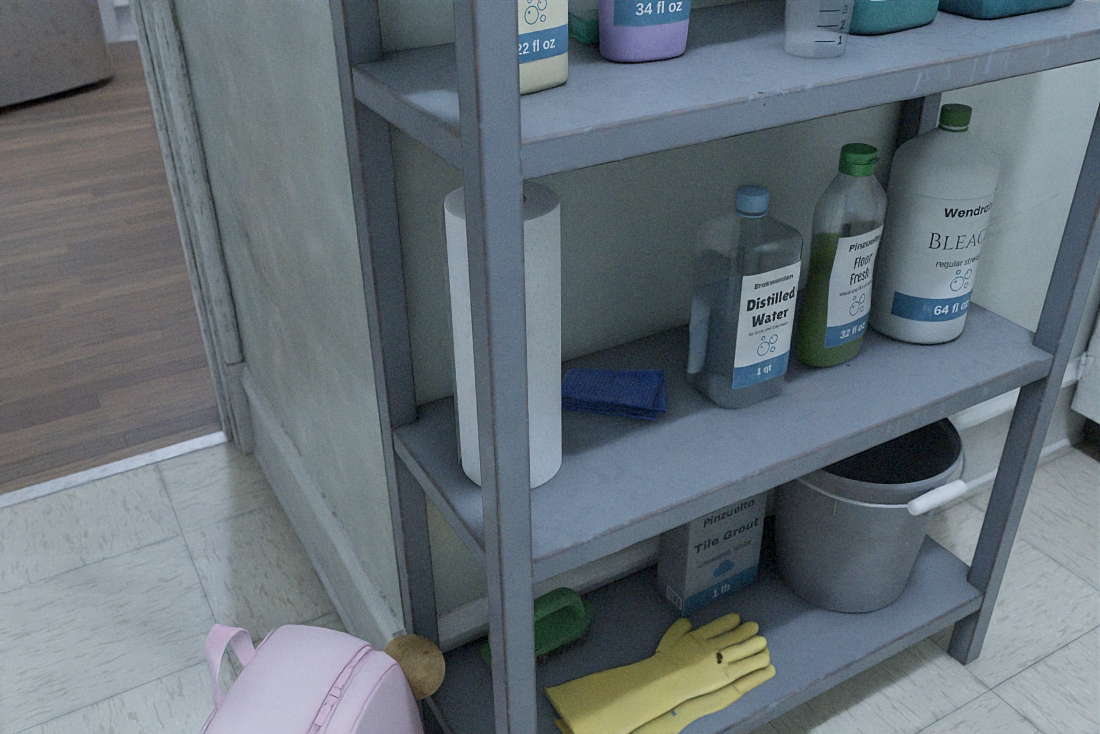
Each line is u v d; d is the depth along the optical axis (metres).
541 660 1.265
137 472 1.843
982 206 1.097
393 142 0.940
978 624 1.387
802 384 1.113
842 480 1.192
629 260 1.152
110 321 2.349
